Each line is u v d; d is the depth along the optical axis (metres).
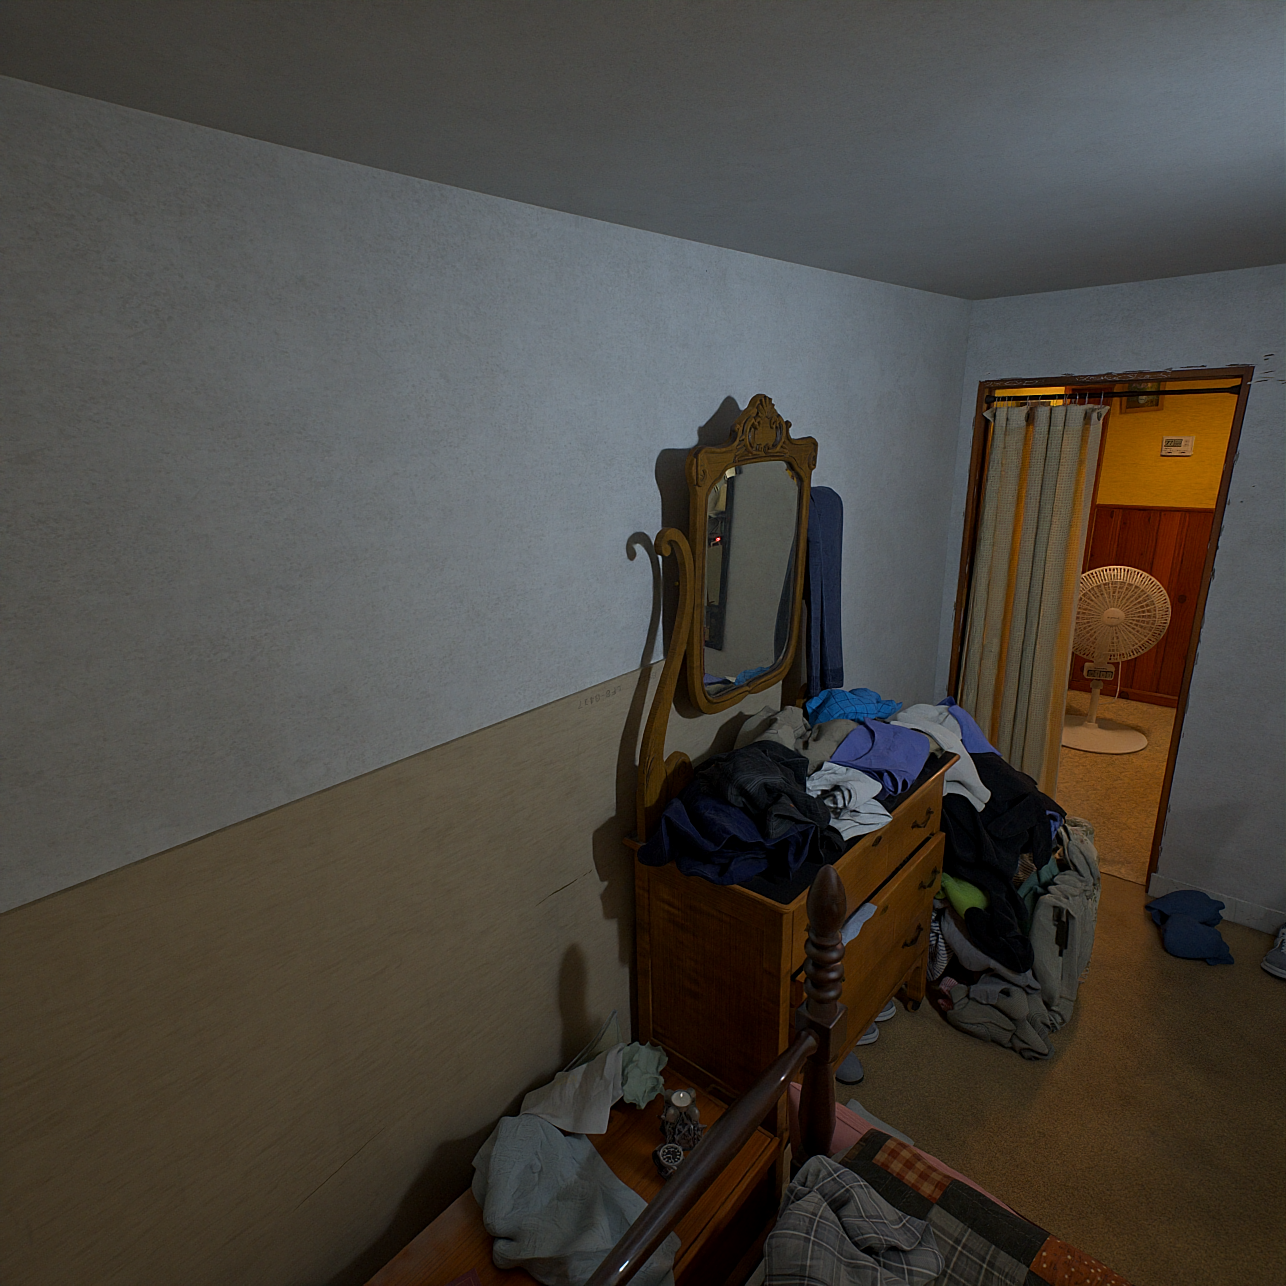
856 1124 1.583
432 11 0.735
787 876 1.631
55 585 0.978
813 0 0.733
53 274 0.929
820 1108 1.463
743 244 1.795
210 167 1.028
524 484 1.500
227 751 1.167
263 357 1.111
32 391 0.931
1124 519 4.780
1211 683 2.768
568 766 1.708
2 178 0.885
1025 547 3.017
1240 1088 2.213
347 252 1.175
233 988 1.222
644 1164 1.495
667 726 1.957
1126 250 2.063
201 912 1.166
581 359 1.555
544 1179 1.399
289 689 1.221
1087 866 2.496
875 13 0.761
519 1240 1.326
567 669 1.675
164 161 0.991
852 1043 2.050
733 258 1.859
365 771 1.347
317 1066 1.357
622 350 1.636
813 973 1.390
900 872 2.072
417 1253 1.355
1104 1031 2.405
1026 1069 2.273
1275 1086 2.220
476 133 1.048
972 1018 2.360
